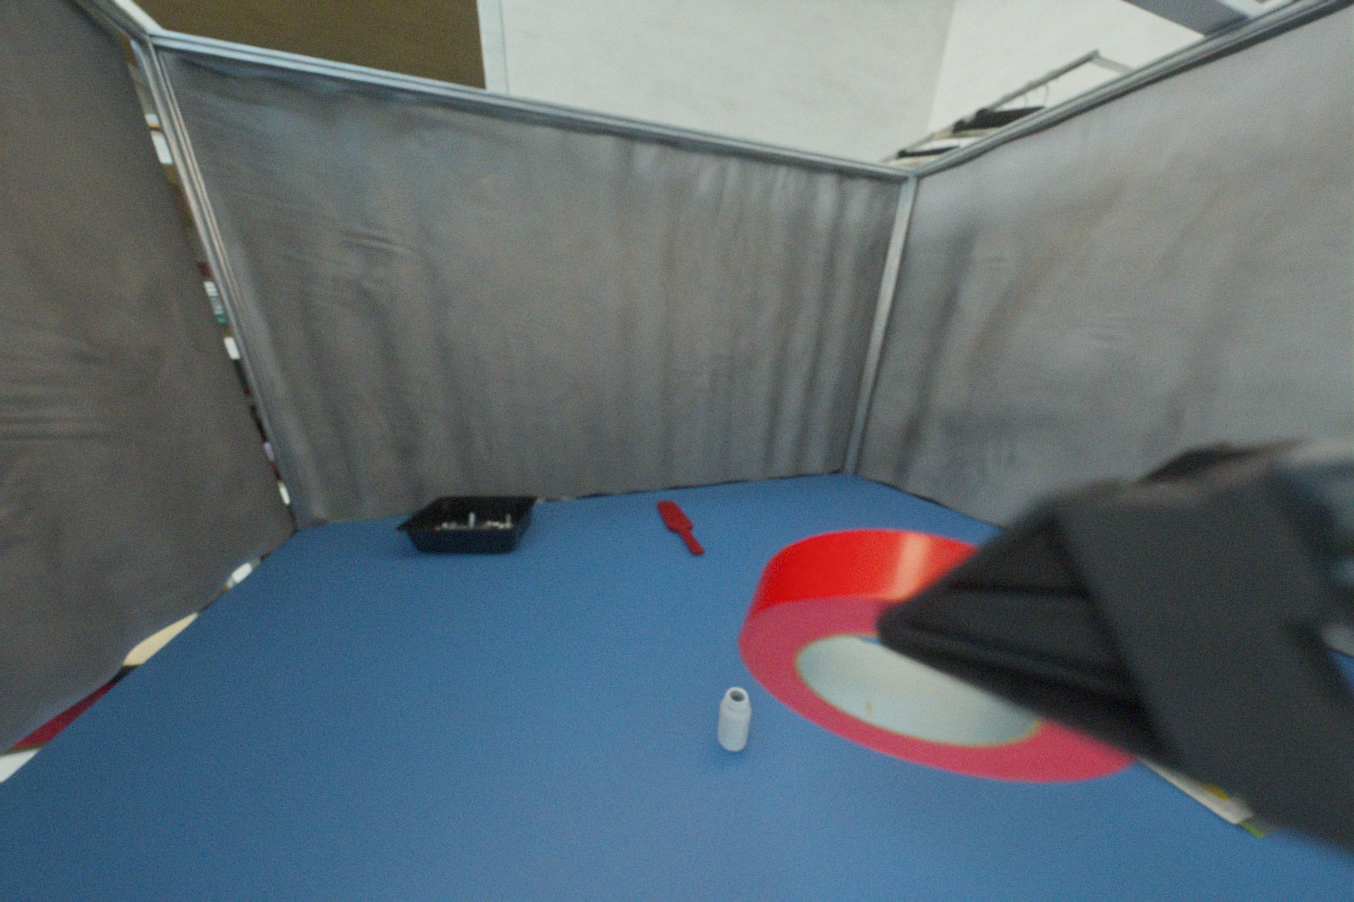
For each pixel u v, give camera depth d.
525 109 0.637
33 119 0.400
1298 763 0.059
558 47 1.119
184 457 0.538
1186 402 0.565
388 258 0.677
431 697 0.394
